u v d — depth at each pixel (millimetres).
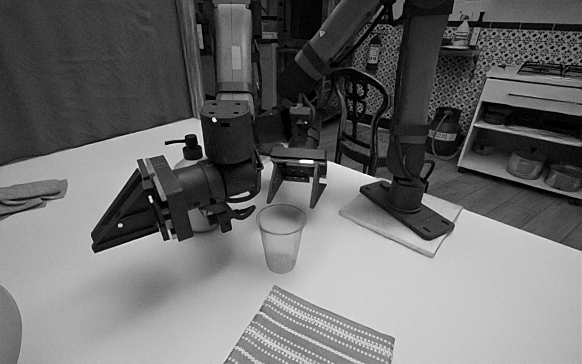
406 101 470
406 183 531
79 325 369
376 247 504
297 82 524
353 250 497
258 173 435
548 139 1940
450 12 396
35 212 573
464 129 2745
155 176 343
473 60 2503
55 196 617
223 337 359
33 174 704
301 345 342
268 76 3196
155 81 971
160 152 828
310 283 434
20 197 572
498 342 360
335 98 3485
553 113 2281
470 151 2562
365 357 331
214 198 380
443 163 2536
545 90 1836
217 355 340
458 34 2417
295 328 361
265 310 375
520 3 2192
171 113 1044
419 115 472
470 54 2208
